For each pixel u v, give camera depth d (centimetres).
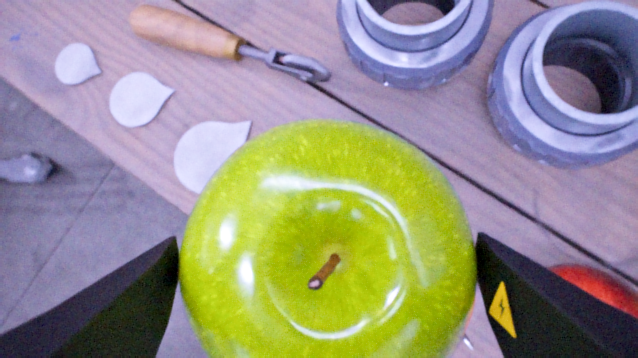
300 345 10.1
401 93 37.1
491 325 11.5
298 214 10.5
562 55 33.7
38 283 135.2
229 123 38.9
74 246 135.3
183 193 38.6
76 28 42.7
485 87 36.2
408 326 10.2
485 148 35.5
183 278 11.1
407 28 28.9
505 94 29.8
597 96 34.8
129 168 39.7
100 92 41.3
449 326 10.5
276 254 10.4
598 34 29.9
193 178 38.3
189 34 37.6
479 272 12.2
